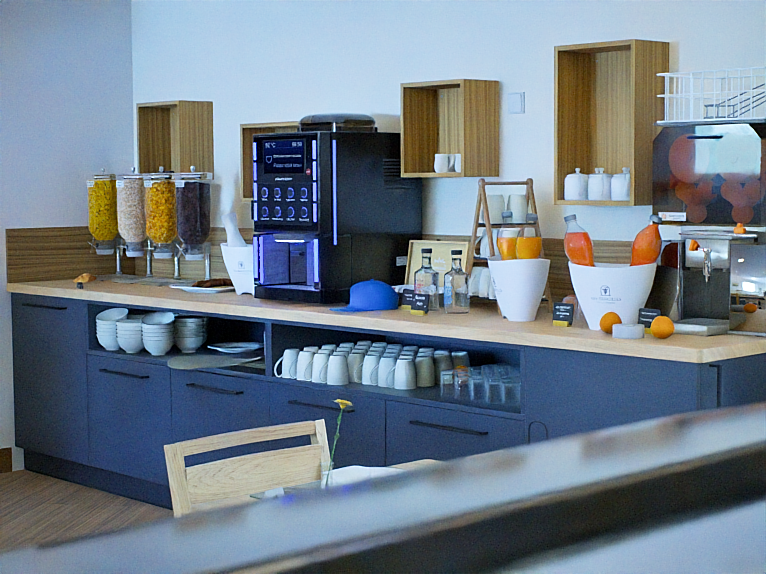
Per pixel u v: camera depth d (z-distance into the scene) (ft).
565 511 1.255
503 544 1.152
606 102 17.189
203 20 22.867
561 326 15.724
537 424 15.156
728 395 14.079
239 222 22.490
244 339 21.919
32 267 23.164
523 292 16.149
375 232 18.793
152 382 20.245
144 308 20.286
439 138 19.212
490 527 1.198
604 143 17.245
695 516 1.255
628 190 16.239
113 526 19.426
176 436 19.898
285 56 21.468
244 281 20.177
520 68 18.182
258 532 1.047
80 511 20.317
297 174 18.357
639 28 16.838
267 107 21.838
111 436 21.083
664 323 14.354
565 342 14.737
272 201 18.745
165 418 20.065
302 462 11.327
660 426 1.487
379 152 18.773
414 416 16.484
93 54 23.827
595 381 14.568
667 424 1.499
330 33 20.720
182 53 23.318
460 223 19.080
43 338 22.318
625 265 15.650
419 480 1.230
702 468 1.429
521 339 15.164
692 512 1.267
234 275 20.245
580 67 17.201
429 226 19.498
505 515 1.235
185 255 21.487
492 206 17.427
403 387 17.162
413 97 18.915
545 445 1.451
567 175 16.925
